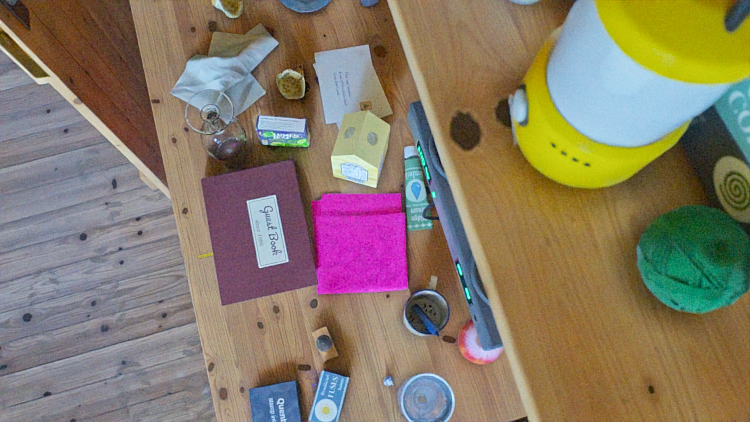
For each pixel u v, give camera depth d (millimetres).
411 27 406
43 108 2078
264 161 1121
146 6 1206
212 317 1046
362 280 1056
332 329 1042
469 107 391
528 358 349
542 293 359
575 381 346
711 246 315
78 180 2011
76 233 1967
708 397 344
